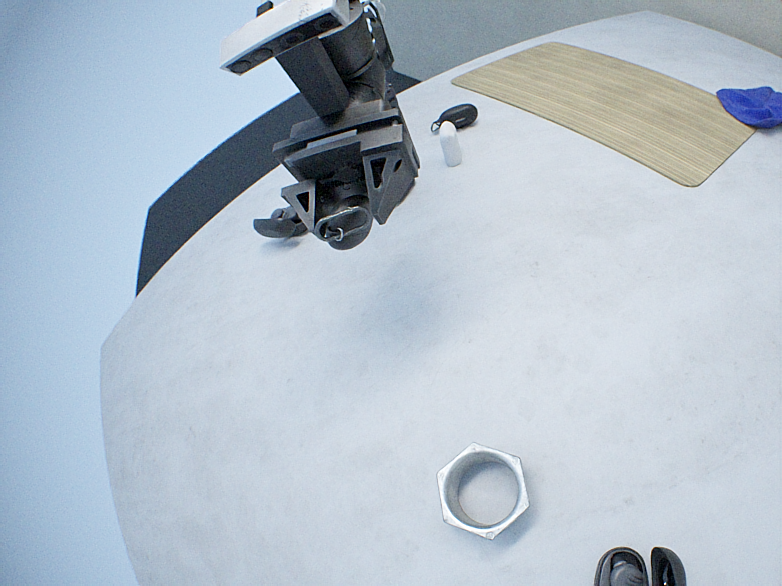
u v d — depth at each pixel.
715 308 0.353
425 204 0.463
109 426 0.313
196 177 2.558
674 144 0.497
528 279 0.386
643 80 0.622
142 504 0.258
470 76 0.670
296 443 0.308
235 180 2.324
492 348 0.348
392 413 0.320
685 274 0.377
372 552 0.256
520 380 0.330
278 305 0.397
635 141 0.503
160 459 0.293
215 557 0.240
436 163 0.510
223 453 0.301
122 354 0.383
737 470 0.270
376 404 0.326
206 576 0.227
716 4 0.841
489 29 1.739
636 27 0.846
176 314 0.411
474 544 0.259
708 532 0.248
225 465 0.294
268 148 2.512
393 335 0.363
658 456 0.285
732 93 0.576
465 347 0.351
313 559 0.250
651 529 0.255
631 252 0.396
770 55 0.777
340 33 0.186
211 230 0.505
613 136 0.511
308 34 0.153
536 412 0.313
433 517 0.271
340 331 0.370
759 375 0.312
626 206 0.435
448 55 2.205
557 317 0.360
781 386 0.303
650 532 0.254
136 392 0.344
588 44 0.756
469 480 0.287
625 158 0.487
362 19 0.194
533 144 0.517
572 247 0.405
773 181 0.455
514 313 0.366
